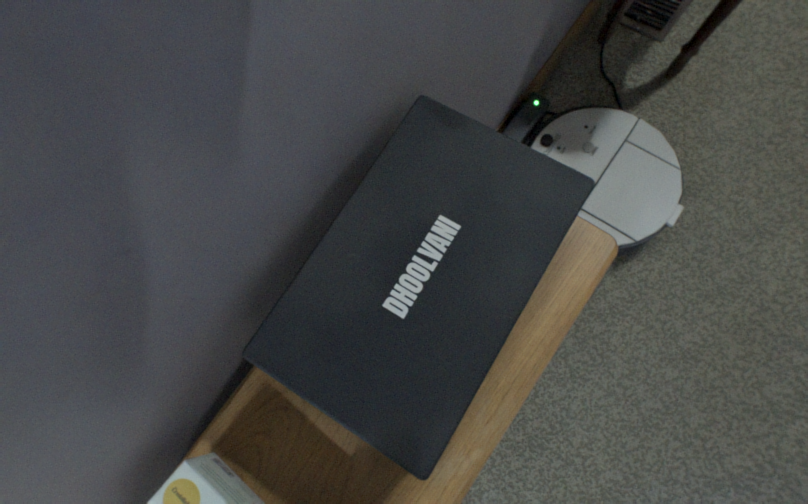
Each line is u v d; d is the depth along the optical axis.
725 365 0.935
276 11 0.281
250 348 0.428
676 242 1.008
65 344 0.290
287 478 0.508
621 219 0.939
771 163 1.043
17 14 0.184
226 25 0.256
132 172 0.258
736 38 1.131
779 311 0.957
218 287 0.406
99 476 0.420
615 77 1.127
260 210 0.392
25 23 0.186
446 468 0.501
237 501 0.458
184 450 0.552
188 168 0.293
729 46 1.127
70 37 0.197
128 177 0.258
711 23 0.972
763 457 0.890
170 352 0.400
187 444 0.549
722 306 0.966
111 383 0.353
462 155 0.468
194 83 0.260
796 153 1.045
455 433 0.510
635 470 0.893
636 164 0.969
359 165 0.511
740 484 0.880
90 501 0.435
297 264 0.521
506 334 0.417
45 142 0.211
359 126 0.459
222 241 0.371
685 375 0.934
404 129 0.480
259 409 0.530
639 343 0.956
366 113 0.456
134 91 0.231
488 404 0.516
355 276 0.441
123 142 0.242
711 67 1.116
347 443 0.514
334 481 0.504
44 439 0.330
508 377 0.522
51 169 0.220
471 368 0.411
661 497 0.879
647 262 1.000
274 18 0.283
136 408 0.405
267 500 0.503
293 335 0.430
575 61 1.147
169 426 0.480
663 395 0.926
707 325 0.957
